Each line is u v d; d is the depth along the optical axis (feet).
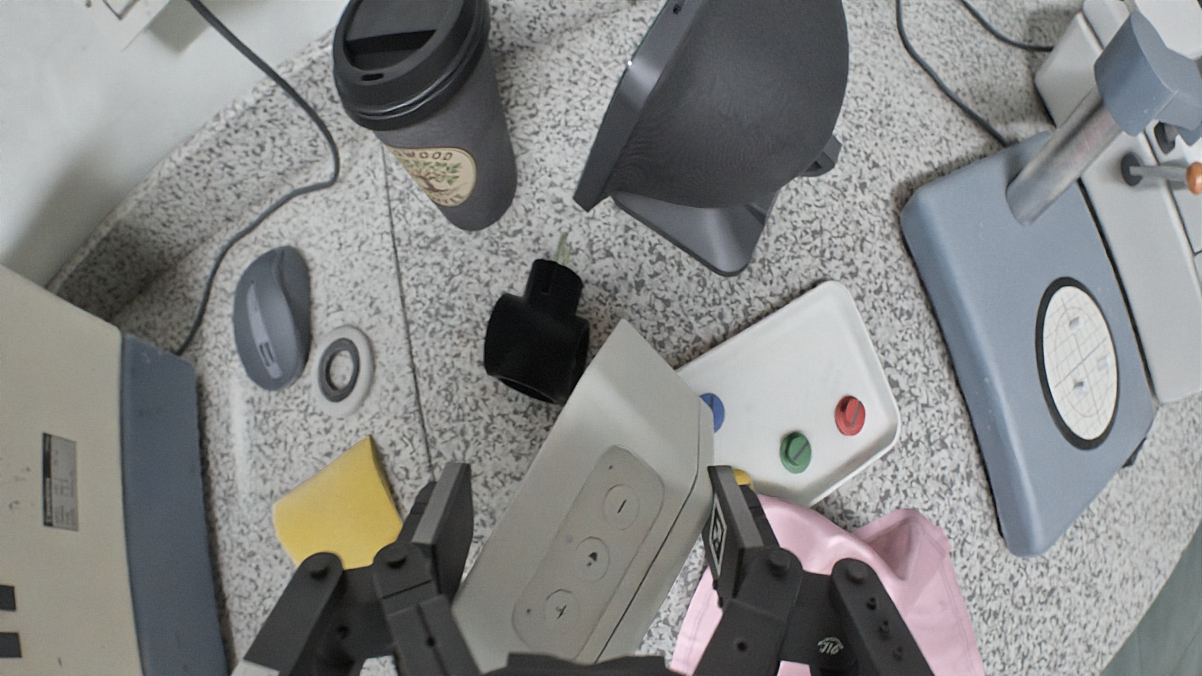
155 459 0.955
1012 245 0.865
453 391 1.128
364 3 0.800
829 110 0.749
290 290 1.171
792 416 1.007
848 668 0.321
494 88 0.935
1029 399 0.786
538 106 1.283
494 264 1.189
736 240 1.085
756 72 0.666
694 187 0.823
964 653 0.825
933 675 0.231
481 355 1.140
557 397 0.989
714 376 1.050
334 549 1.053
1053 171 0.720
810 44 0.703
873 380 0.983
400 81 0.730
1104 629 0.740
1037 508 0.735
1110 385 0.740
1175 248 0.670
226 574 1.092
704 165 0.755
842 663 0.318
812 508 0.966
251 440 1.172
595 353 1.106
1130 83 0.452
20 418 0.566
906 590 0.814
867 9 1.244
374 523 1.048
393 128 0.783
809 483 0.968
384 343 1.181
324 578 0.318
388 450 1.116
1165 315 0.741
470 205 1.097
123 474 0.844
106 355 0.856
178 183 1.132
